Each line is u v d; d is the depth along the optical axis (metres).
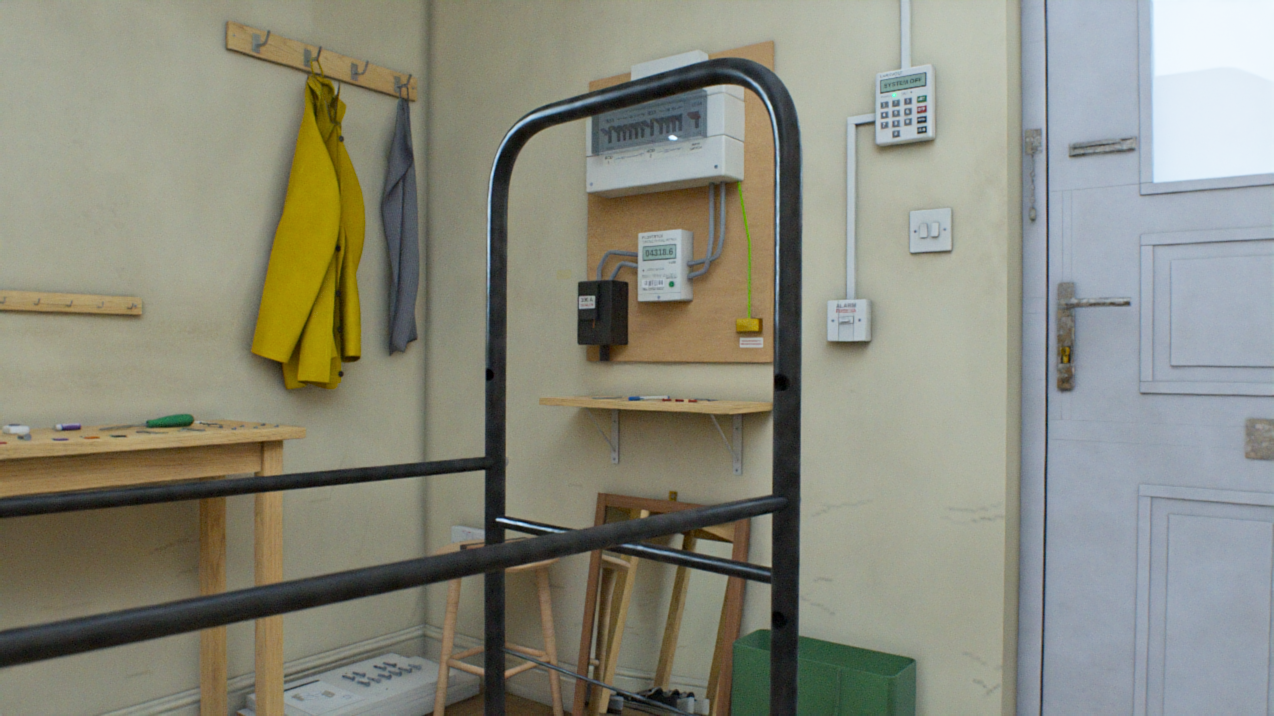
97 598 1.994
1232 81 1.631
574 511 2.395
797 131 0.923
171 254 2.129
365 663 2.504
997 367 1.750
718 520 0.835
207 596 0.503
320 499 2.462
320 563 2.462
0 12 1.827
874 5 1.902
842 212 1.946
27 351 1.880
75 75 1.950
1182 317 1.666
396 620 2.670
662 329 2.213
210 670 2.101
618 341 2.239
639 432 2.268
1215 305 1.634
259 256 2.313
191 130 2.164
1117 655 1.731
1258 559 1.589
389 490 2.649
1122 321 1.732
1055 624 1.801
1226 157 1.637
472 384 2.629
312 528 2.442
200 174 2.184
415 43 2.714
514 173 2.532
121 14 2.026
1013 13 1.786
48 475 1.617
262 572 1.958
